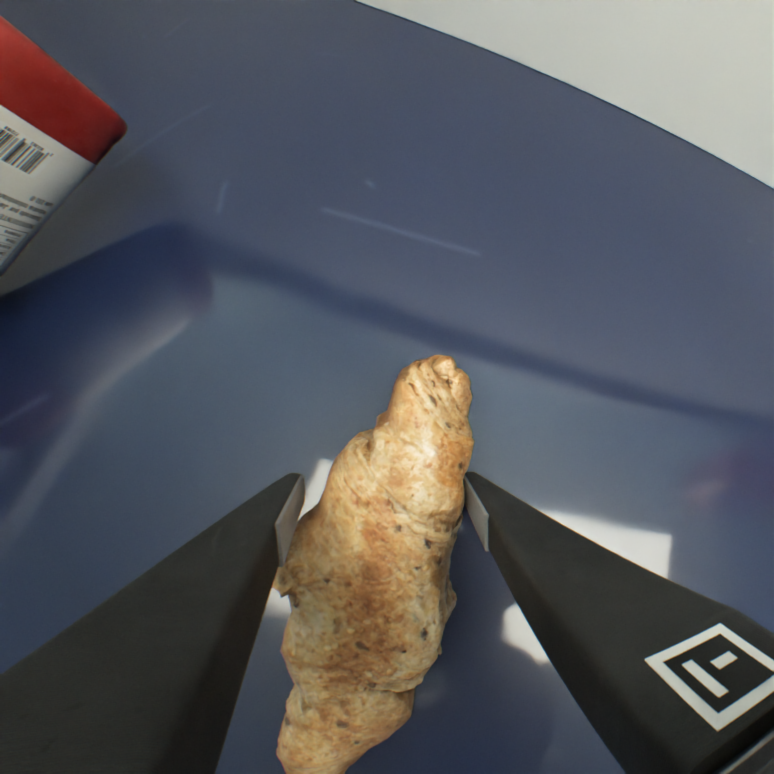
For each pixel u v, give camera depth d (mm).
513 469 172
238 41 189
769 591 198
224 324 130
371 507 98
